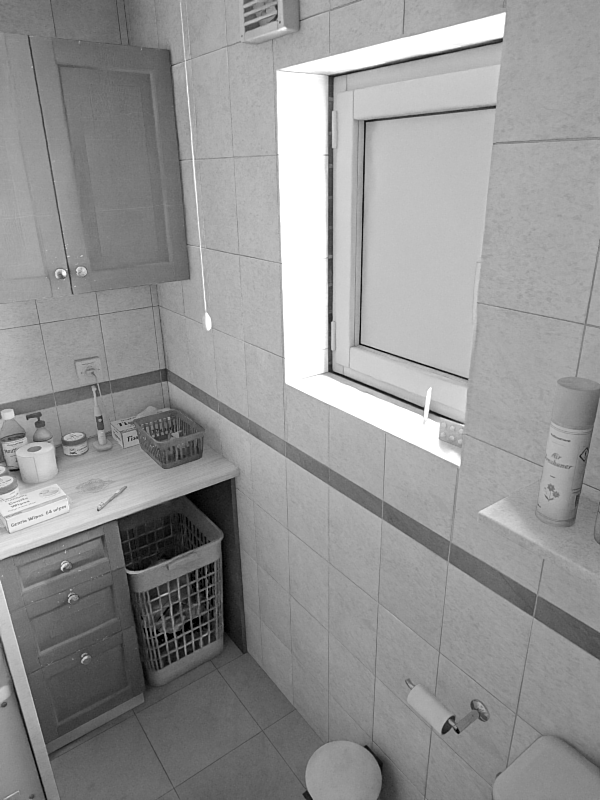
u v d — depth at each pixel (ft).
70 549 5.512
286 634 6.415
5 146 4.834
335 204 4.823
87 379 6.774
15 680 4.958
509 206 2.957
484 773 4.207
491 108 3.524
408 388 4.539
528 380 3.113
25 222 5.102
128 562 8.023
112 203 5.483
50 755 6.230
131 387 7.257
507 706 3.845
